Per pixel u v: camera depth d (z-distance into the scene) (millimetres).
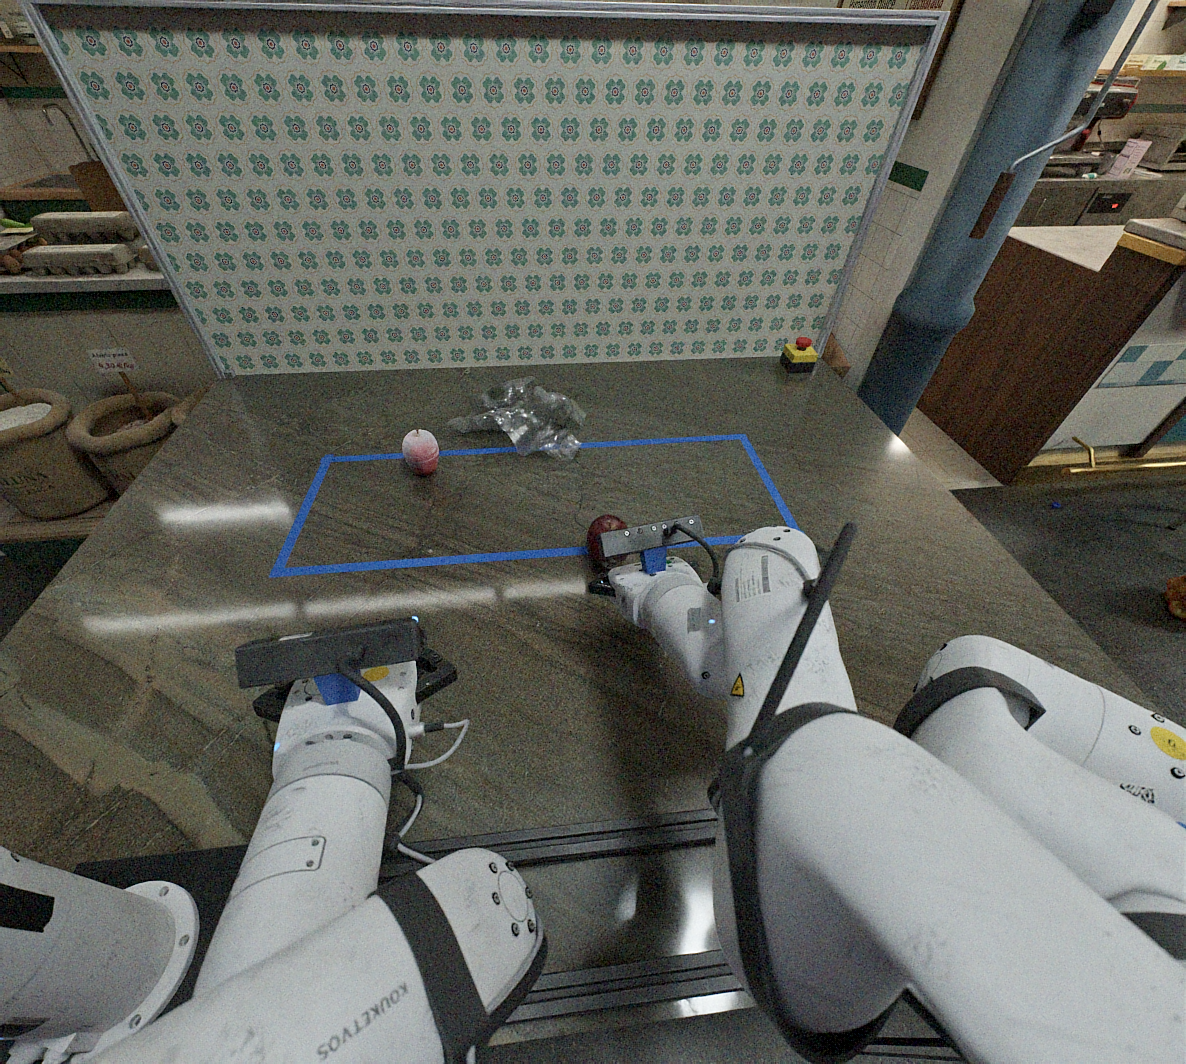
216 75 927
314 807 292
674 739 658
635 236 1190
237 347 1274
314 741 346
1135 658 1760
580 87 992
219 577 839
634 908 531
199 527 921
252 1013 189
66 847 562
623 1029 1086
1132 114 3584
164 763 627
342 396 1254
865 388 1742
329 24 897
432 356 1343
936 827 177
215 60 914
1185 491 2421
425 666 468
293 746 343
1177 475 2510
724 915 233
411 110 990
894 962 157
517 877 305
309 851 269
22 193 2745
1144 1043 129
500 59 952
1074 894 163
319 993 197
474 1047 208
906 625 792
